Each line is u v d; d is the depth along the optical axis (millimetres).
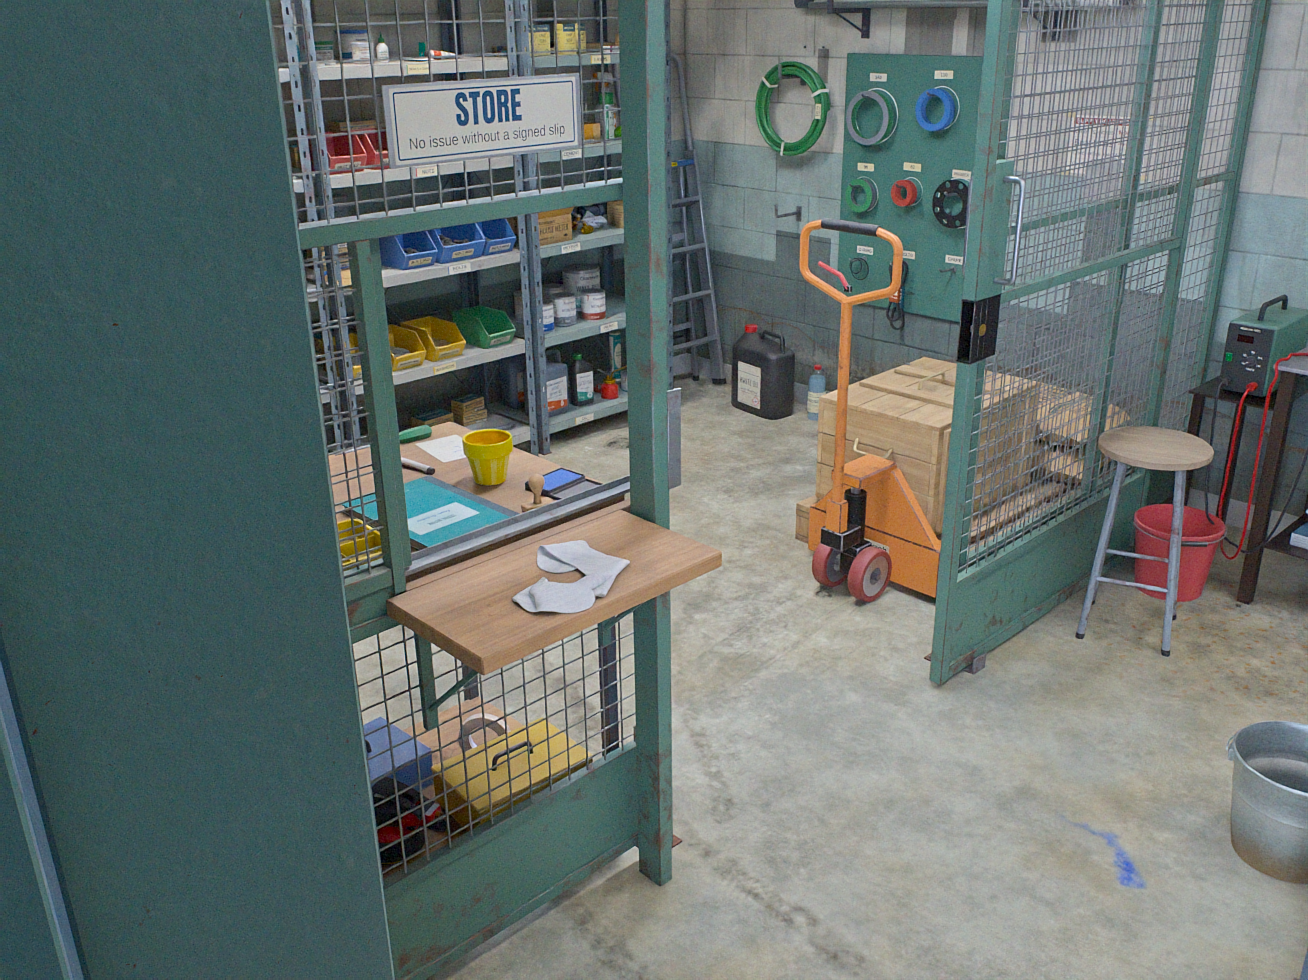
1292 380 3520
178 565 646
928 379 4094
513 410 5322
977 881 2630
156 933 699
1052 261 4618
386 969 839
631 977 2383
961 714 3245
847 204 5229
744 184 5654
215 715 687
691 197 5755
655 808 2552
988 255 2910
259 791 723
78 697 627
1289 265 3998
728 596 3907
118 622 631
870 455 3873
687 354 6261
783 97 5344
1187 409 4349
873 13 4890
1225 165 3958
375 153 4224
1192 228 4196
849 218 5242
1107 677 3413
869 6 4734
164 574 642
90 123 556
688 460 5073
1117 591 3906
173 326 609
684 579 2091
